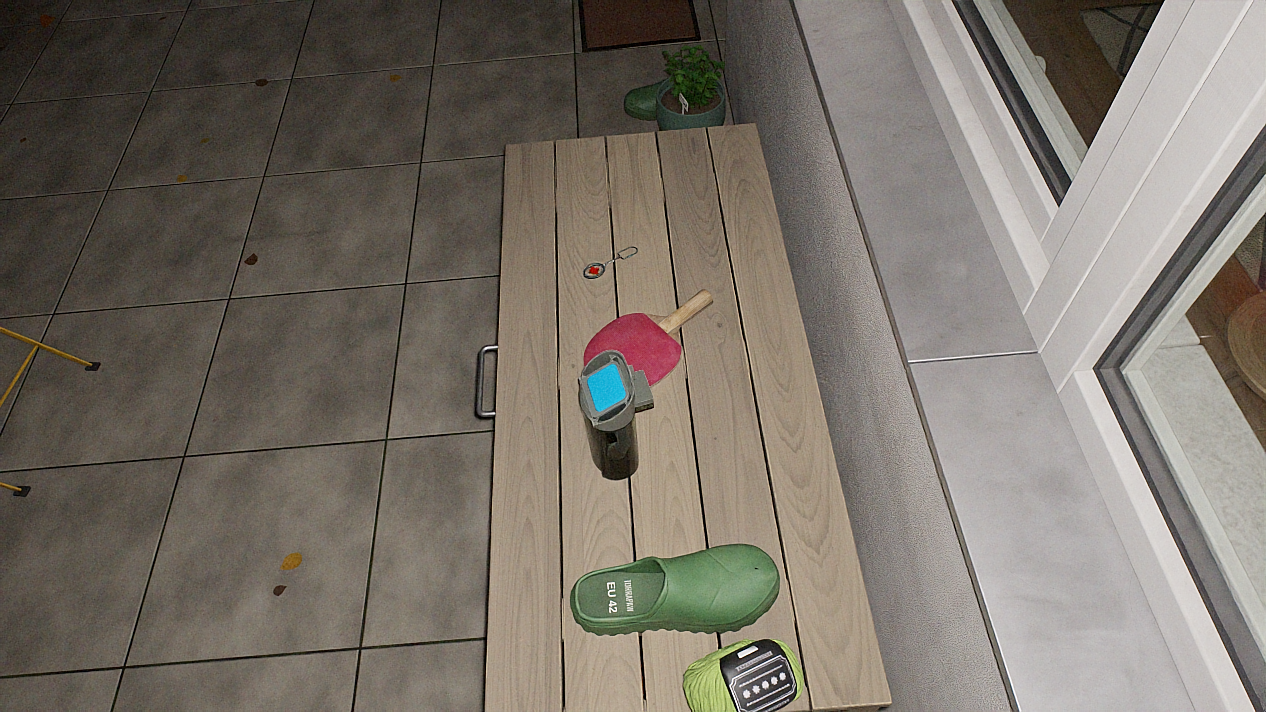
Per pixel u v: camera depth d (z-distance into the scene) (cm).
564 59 286.1
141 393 213.7
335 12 312.0
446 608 175.8
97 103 287.8
